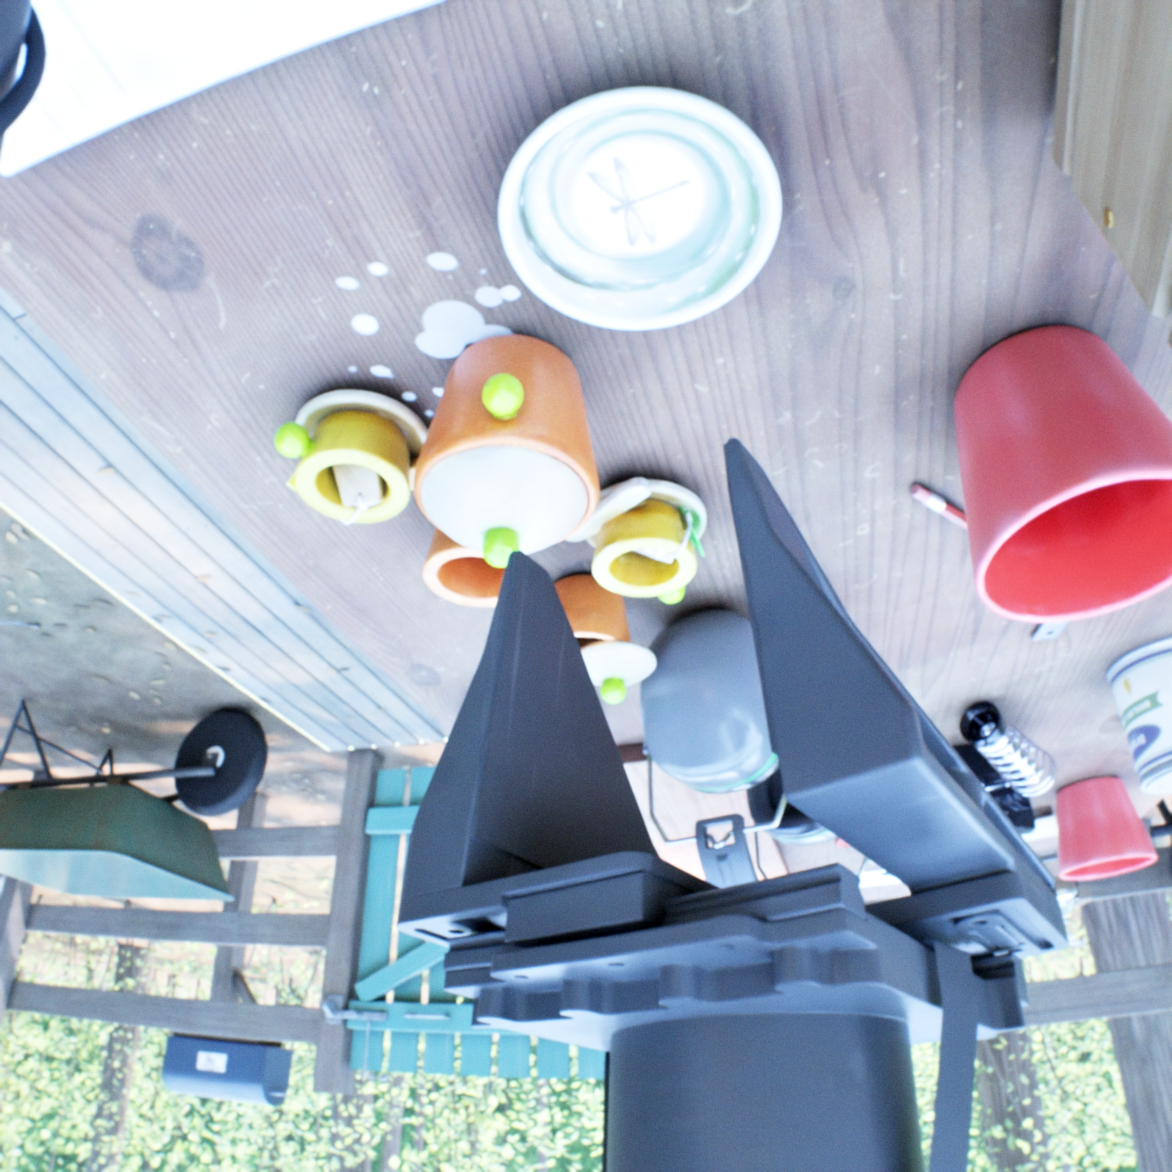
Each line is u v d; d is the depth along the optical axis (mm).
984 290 317
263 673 2413
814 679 123
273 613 2120
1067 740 751
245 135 263
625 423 391
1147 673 571
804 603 131
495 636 182
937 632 563
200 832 2582
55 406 1446
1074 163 229
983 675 623
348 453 353
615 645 471
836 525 458
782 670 128
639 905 123
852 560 487
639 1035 135
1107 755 793
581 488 320
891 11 227
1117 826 807
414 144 270
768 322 337
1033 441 298
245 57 228
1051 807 939
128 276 312
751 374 363
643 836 196
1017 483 297
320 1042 2404
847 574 500
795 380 365
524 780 170
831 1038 123
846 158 272
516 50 242
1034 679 631
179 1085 2774
